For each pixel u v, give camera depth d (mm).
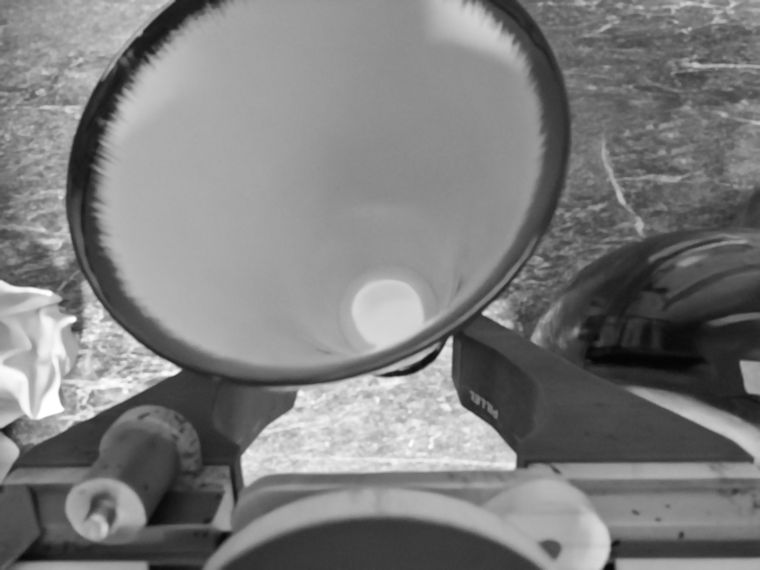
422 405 310
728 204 361
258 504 63
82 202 81
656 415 95
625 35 422
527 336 326
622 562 71
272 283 142
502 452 299
